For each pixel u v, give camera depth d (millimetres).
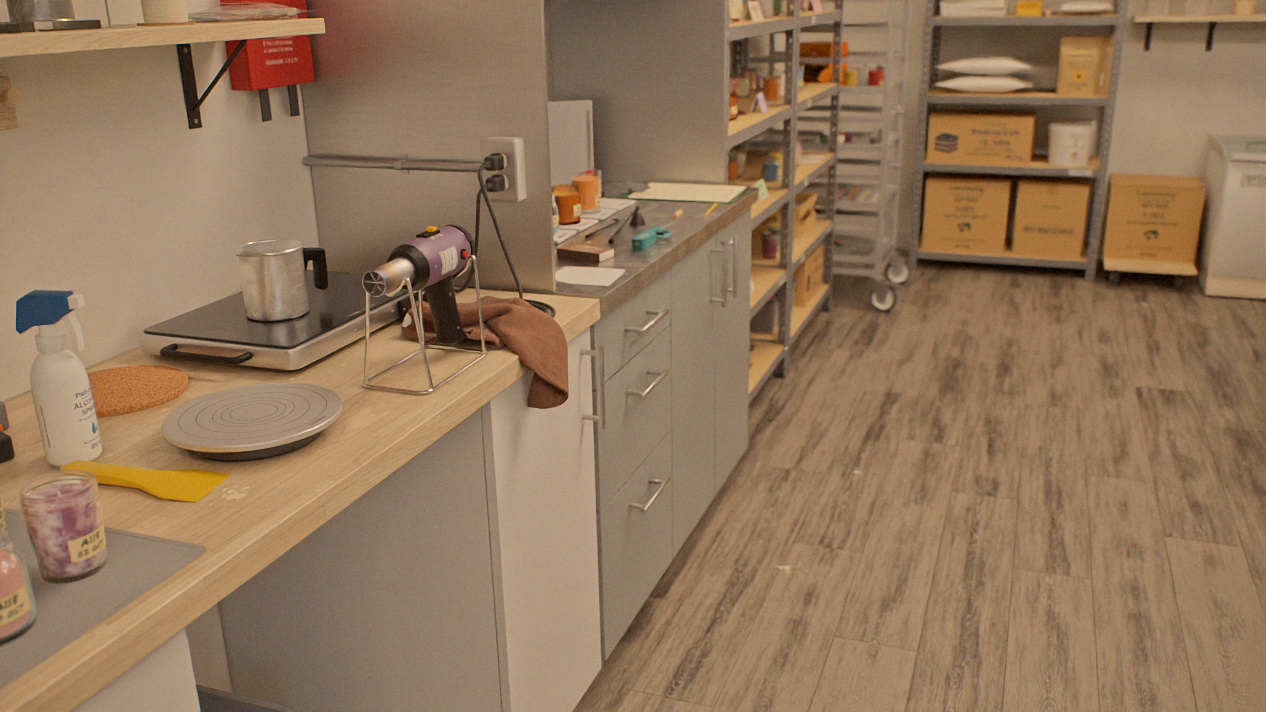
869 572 2788
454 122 1993
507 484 1738
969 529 2997
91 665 940
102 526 1069
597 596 2183
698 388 2731
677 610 2637
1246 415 3736
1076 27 5530
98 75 1640
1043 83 5666
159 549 1111
